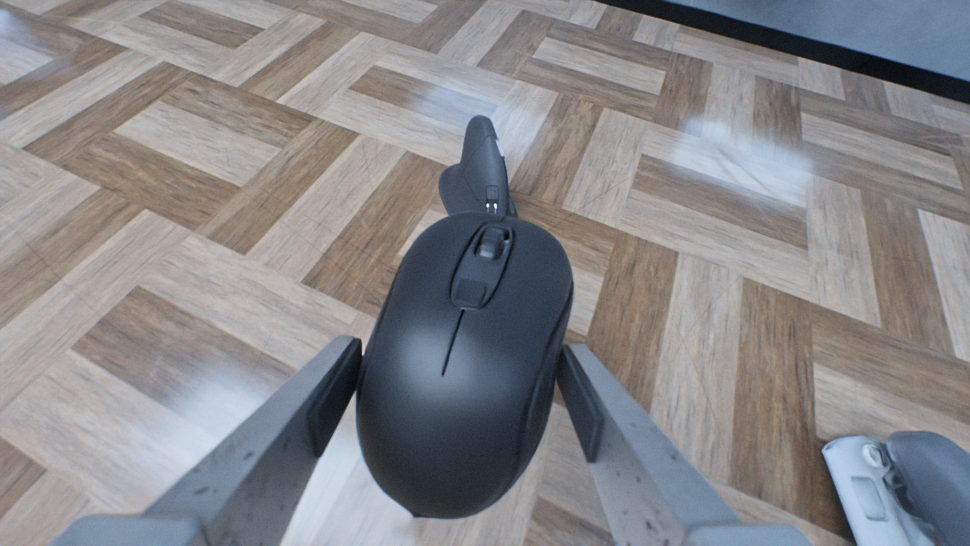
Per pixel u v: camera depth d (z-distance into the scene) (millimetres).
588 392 83
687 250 278
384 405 82
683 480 55
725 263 274
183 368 215
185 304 235
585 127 346
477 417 78
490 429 78
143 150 303
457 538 180
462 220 116
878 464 186
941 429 219
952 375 237
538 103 361
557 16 454
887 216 308
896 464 191
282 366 218
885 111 387
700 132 352
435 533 181
